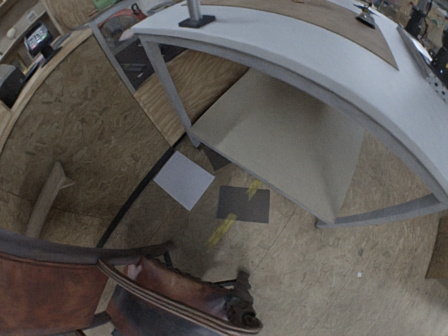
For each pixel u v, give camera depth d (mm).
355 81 183
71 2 650
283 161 773
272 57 221
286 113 884
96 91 423
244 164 779
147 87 615
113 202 776
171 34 293
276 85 977
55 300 132
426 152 131
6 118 141
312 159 768
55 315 112
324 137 812
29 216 292
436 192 144
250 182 978
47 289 123
